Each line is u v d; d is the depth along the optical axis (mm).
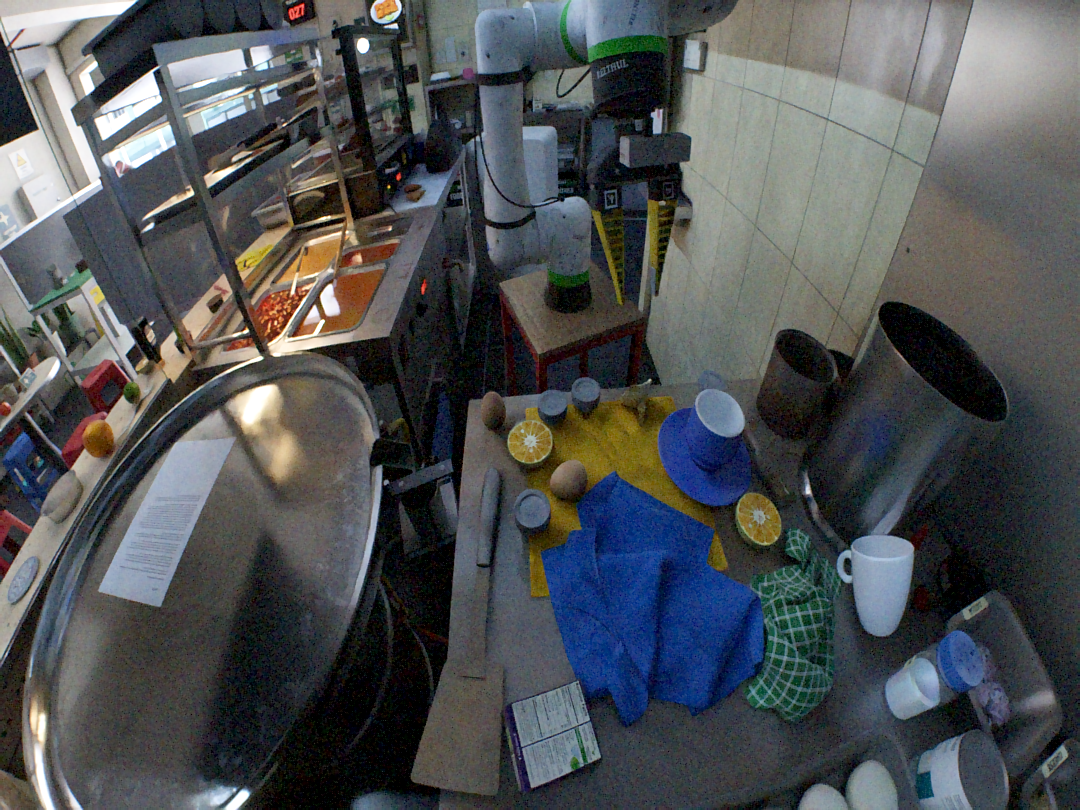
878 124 469
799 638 317
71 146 2177
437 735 315
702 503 492
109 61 439
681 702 340
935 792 197
